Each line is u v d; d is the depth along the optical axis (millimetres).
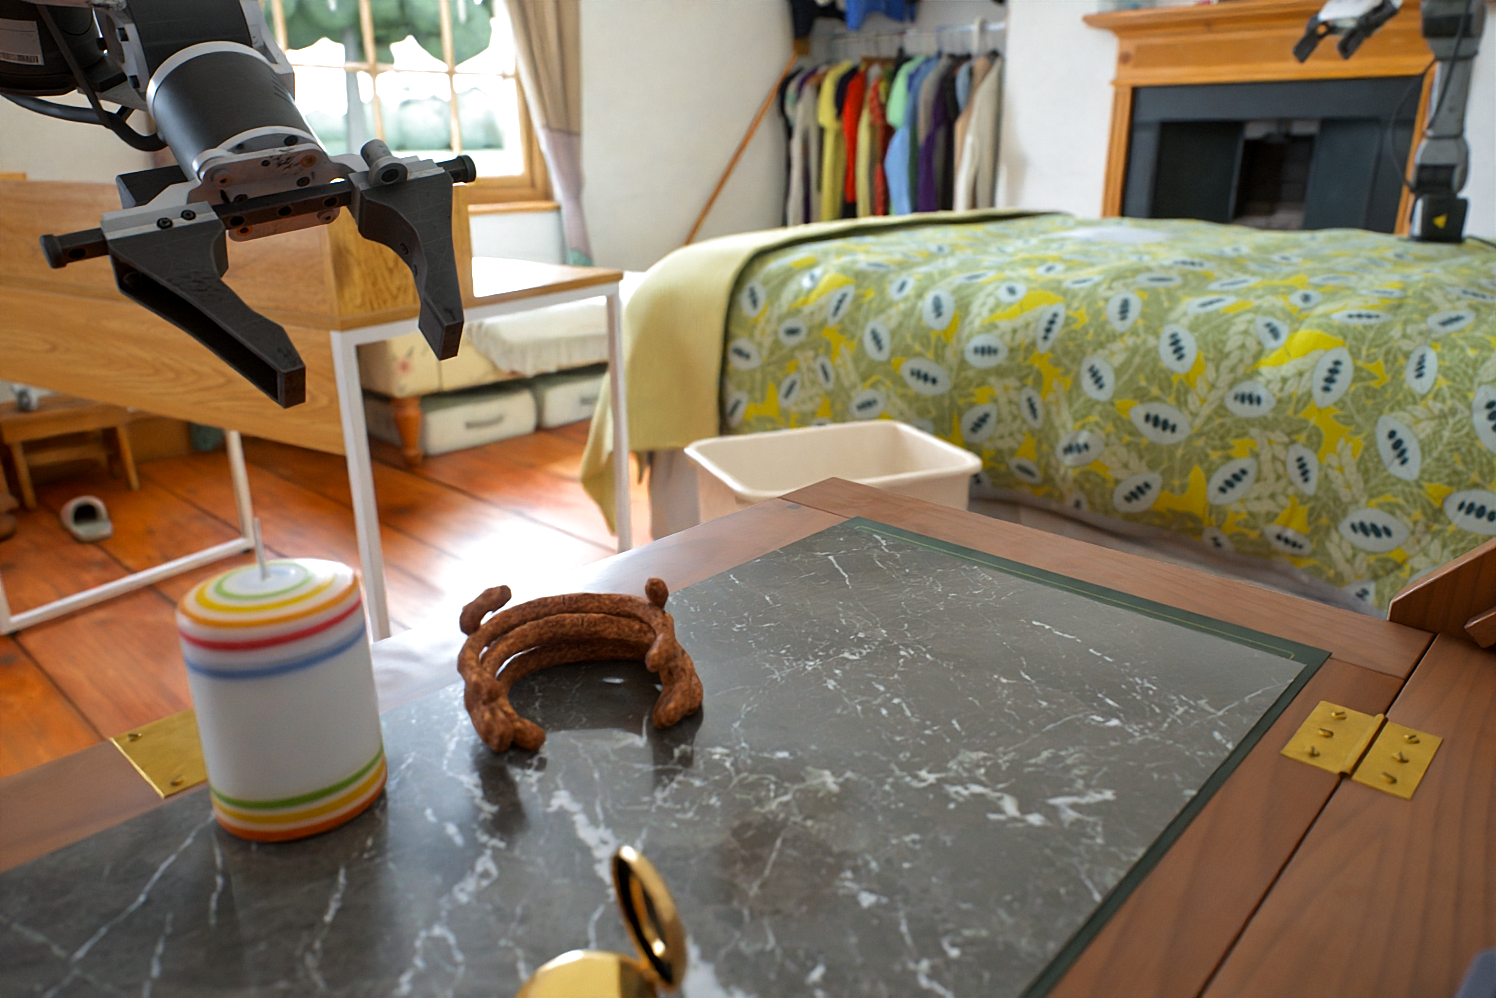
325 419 1361
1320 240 2145
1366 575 1383
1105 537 1691
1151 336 1552
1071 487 1628
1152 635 433
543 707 379
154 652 2050
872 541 535
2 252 1672
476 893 285
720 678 399
